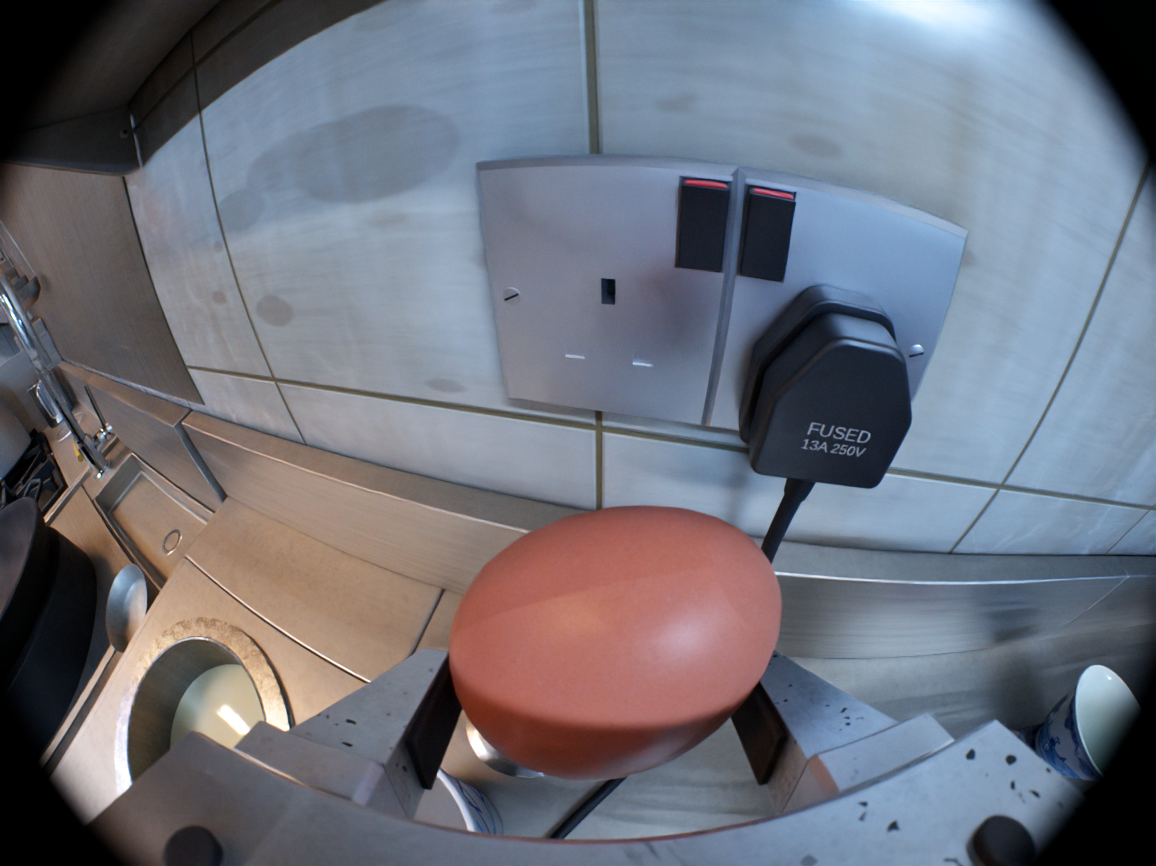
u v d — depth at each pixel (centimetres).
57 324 42.0
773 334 10.8
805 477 11.0
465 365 17.0
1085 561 11.8
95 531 32.8
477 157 11.4
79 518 34.0
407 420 20.2
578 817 15.4
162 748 15.1
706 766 17.7
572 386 14.7
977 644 17.7
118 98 8.5
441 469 22.0
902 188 8.3
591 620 5.7
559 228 11.2
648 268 11.3
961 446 12.5
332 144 11.7
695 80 8.5
